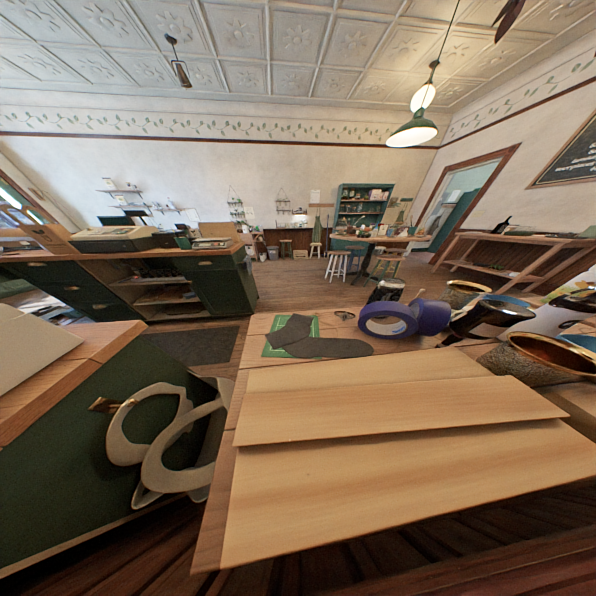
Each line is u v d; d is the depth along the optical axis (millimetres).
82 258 949
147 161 2696
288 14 1329
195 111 2358
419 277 2679
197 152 2685
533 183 1973
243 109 2388
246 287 1380
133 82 1955
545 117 1838
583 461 139
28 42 1499
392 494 124
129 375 298
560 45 1604
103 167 2689
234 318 1622
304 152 2837
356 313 459
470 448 148
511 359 226
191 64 1735
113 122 2356
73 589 167
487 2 1270
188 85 1678
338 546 171
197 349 1230
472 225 2639
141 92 2107
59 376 209
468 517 189
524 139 2005
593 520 153
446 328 391
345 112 2515
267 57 1678
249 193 3194
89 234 910
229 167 2871
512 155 2117
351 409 168
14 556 162
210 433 514
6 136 2339
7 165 2490
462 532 163
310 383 209
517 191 2114
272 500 122
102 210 3125
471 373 219
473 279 2557
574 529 140
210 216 3418
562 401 185
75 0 1225
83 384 231
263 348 338
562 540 126
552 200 1859
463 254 2808
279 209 3471
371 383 208
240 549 104
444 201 3657
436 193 3152
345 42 1540
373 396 180
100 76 1861
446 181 3007
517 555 116
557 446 148
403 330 319
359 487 127
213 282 1227
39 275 1028
